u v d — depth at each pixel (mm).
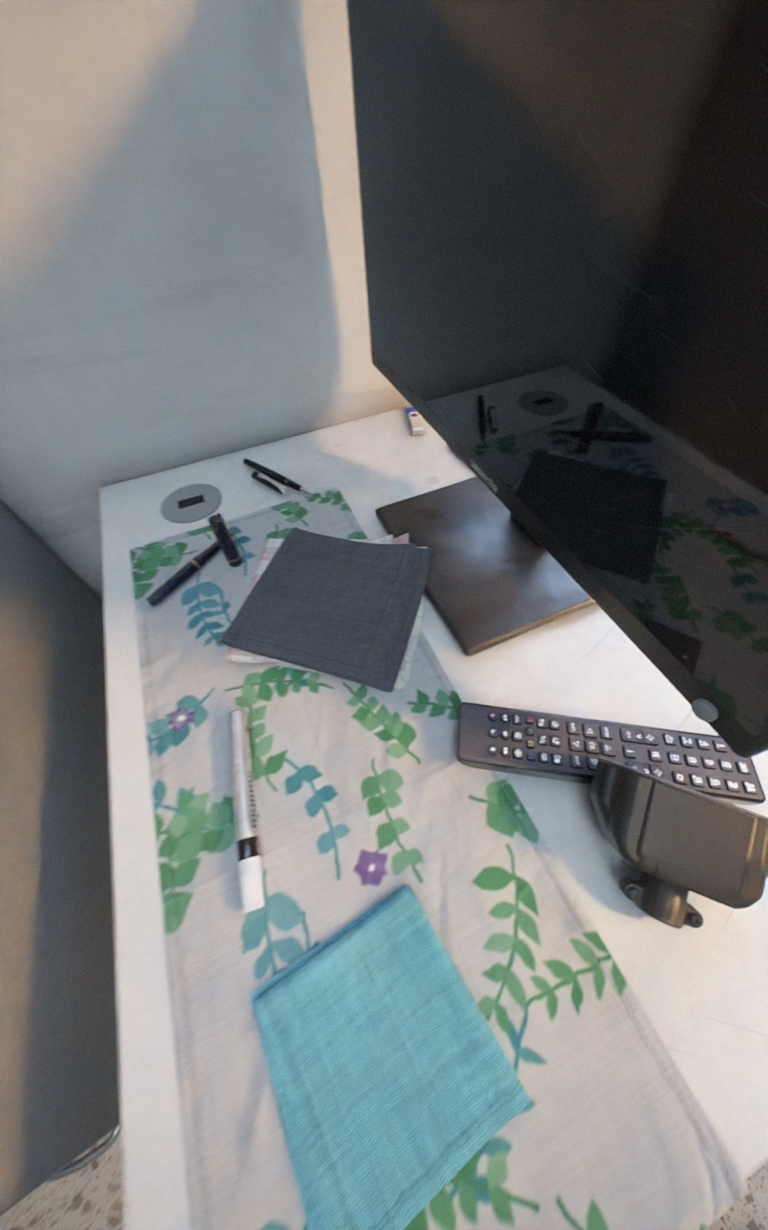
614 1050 234
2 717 394
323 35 359
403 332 413
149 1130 224
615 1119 219
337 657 376
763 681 200
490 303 283
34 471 517
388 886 283
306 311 507
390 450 585
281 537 488
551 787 318
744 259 151
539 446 288
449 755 333
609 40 166
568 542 295
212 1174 213
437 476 547
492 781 321
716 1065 230
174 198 395
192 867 294
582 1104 223
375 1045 236
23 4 296
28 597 501
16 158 343
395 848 296
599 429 236
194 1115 225
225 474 565
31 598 506
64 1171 553
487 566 432
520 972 255
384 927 264
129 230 398
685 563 216
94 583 669
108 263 409
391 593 416
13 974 313
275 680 378
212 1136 221
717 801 249
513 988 251
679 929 265
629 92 166
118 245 403
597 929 267
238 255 444
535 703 358
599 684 366
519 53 202
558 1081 228
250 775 318
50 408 476
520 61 203
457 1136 215
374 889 283
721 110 143
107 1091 354
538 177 216
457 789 318
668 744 317
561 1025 241
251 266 455
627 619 270
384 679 367
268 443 606
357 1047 235
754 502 176
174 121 361
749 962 255
